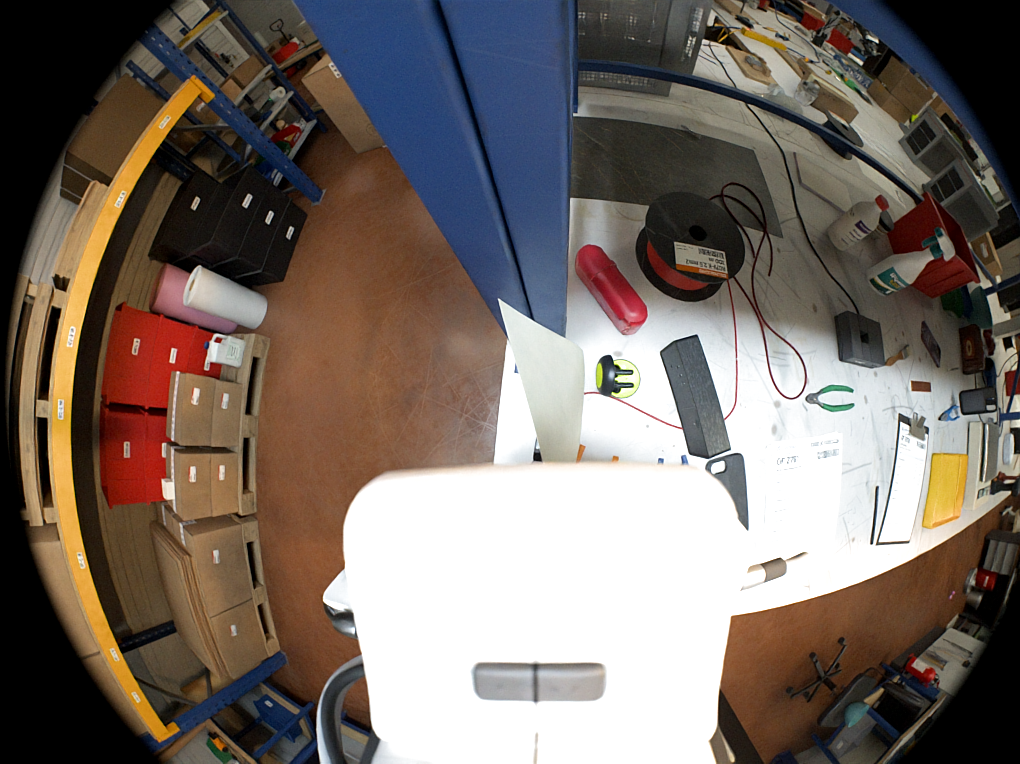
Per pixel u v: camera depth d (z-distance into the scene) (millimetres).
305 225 1652
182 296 1079
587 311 482
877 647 763
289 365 1508
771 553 391
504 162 106
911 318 388
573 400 337
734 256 388
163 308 973
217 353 1198
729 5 614
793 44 555
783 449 413
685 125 515
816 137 478
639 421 454
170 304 1009
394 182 1591
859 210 324
